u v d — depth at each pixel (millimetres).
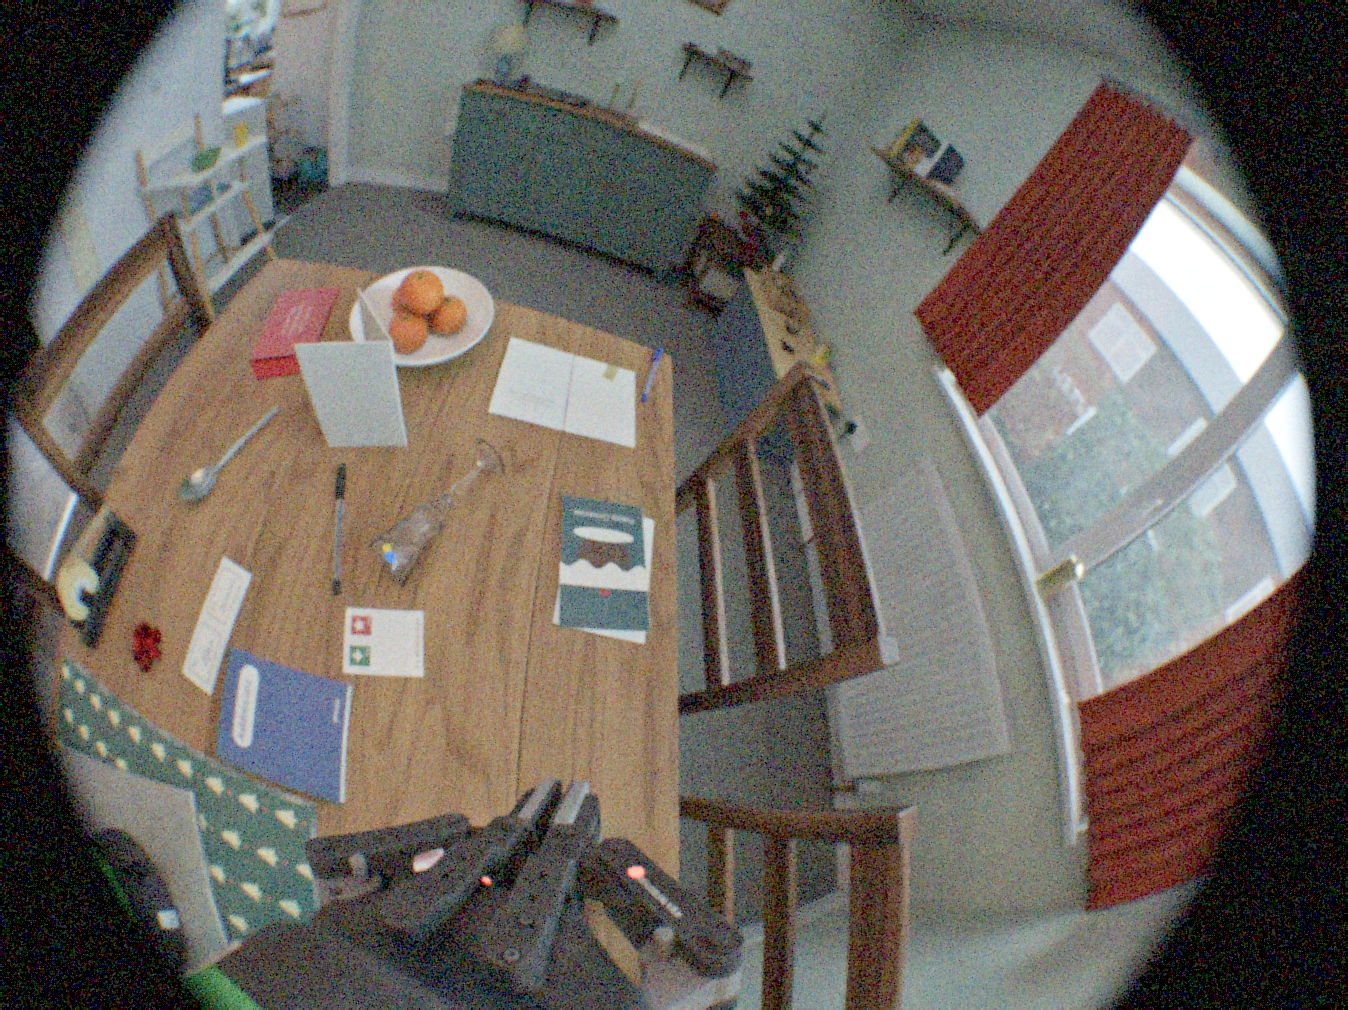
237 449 281
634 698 378
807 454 501
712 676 558
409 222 1734
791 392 557
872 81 1413
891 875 218
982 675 730
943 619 902
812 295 1982
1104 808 276
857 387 1560
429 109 1539
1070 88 385
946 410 1100
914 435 1228
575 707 350
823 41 1281
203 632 192
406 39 1109
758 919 811
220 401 290
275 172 1352
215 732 160
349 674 267
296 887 136
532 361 545
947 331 1034
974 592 821
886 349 1411
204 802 117
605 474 504
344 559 313
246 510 270
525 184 1754
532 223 1950
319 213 1481
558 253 2093
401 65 1239
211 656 189
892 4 958
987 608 806
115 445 459
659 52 1449
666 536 496
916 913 599
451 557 369
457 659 324
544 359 557
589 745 336
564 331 611
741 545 1547
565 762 318
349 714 250
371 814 215
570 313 1836
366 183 1791
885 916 198
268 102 918
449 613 342
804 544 1631
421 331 436
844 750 1091
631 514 485
